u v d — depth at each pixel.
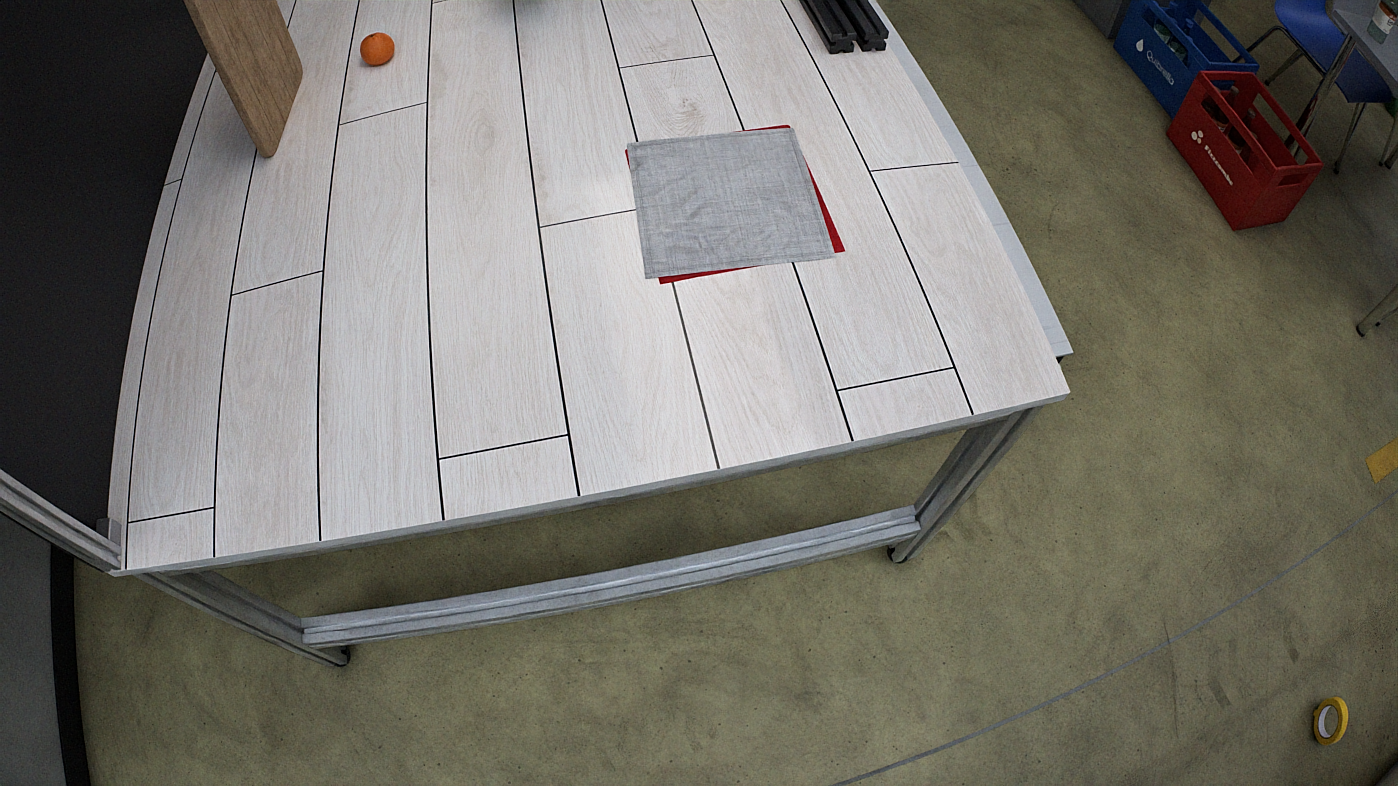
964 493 1.155
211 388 0.865
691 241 0.946
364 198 0.995
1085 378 1.668
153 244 0.979
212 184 1.028
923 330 0.890
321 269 0.942
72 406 0.743
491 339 0.889
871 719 1.351
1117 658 1.376
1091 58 2.224
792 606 1.454
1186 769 1.250
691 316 0.900
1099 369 1.679
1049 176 1.953
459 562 1.495
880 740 1.332
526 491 0.806
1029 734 1.319
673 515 1.539
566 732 1.348
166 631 1.404
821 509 1.541
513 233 0.959
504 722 1.354
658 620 1.445
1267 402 1.634
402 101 1.084
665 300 0.910
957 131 1.047
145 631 1.400
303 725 1.333
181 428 0.840
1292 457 1.562
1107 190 1.939
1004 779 1.282
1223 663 1.348
